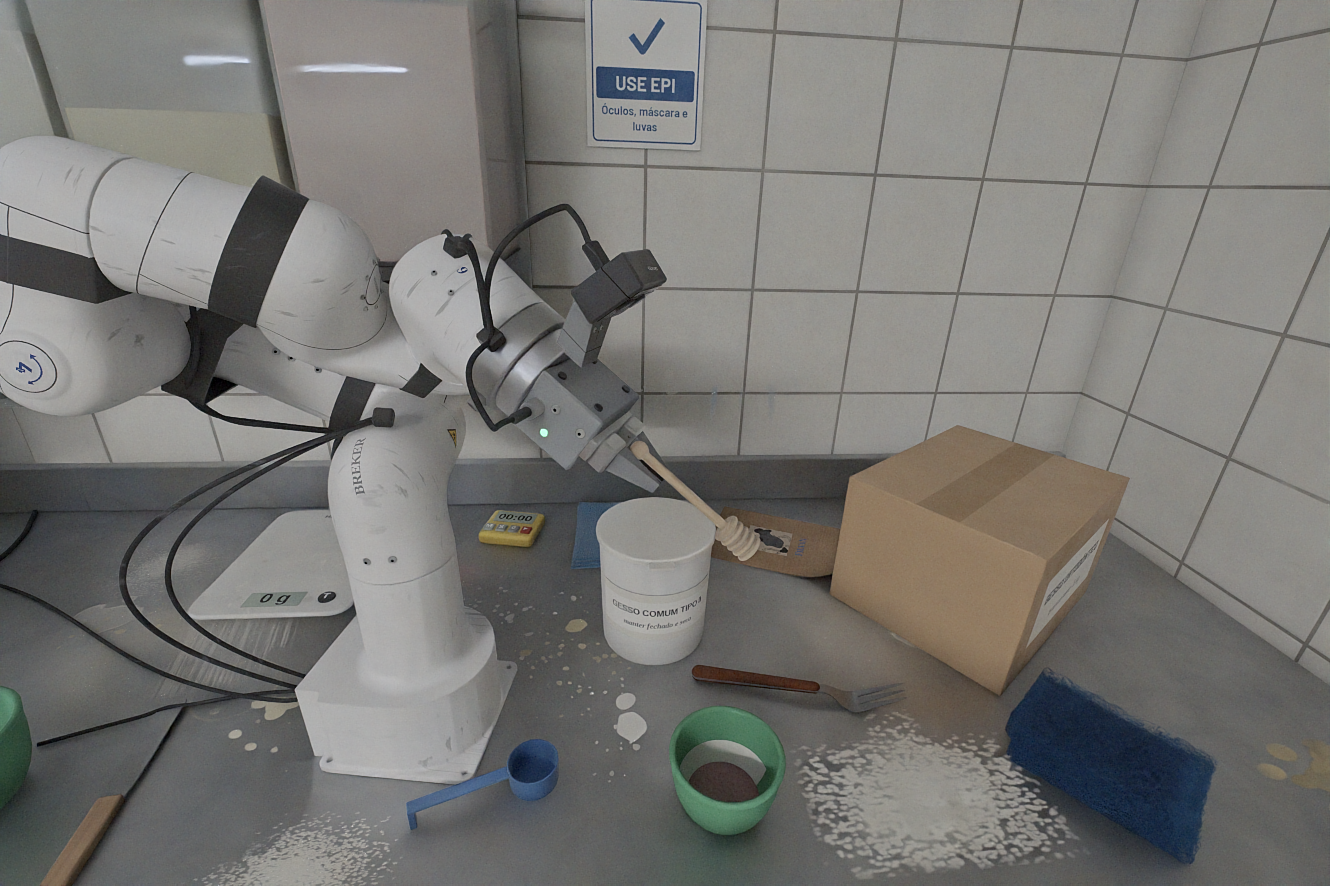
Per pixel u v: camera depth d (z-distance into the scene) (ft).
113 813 1.411
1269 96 2.110
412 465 1.331
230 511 2.740
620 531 1.889
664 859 1.375
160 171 1.078
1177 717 1.797
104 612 2.083
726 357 2.746
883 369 2.844
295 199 1.113
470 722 1.583
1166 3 2.323
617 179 2.399
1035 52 2.352
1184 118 2.430
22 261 1.035
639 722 1.726
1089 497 2.006
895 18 2.261
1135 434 2.683
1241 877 1.366
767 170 2.438
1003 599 1.773
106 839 1.370
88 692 1.759
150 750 1.570
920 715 1.781
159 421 2.618
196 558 2.396
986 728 1.743
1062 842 1.435
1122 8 2.317
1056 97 2.427
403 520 1.334
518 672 1.892
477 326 1.154
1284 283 2.074
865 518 2.091
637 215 2.462
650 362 2.722
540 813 1.468
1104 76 2.411
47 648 1.915
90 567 2.318
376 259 1.239
